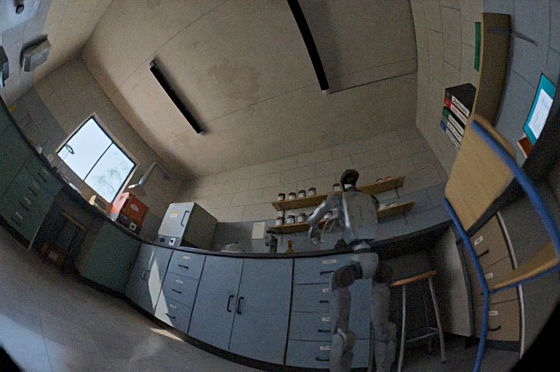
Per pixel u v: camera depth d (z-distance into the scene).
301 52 1.714
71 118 1.655
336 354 0.384
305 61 1.775
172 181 3.330
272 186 2.495
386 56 1.559
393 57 1.545
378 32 1.409
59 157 1.424
